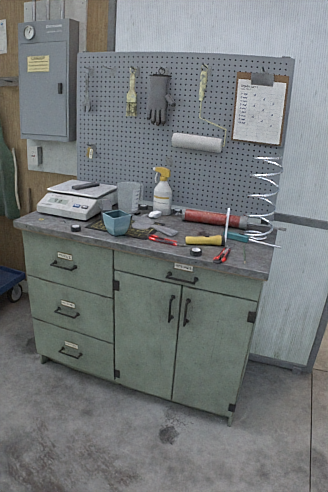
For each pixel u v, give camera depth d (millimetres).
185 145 1652
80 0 1783
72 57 1847
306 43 1472
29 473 1347
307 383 1940
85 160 1962
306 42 1471
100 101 1814
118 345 1683
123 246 1445
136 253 1436
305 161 1653
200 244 1470
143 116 1763
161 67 1648
